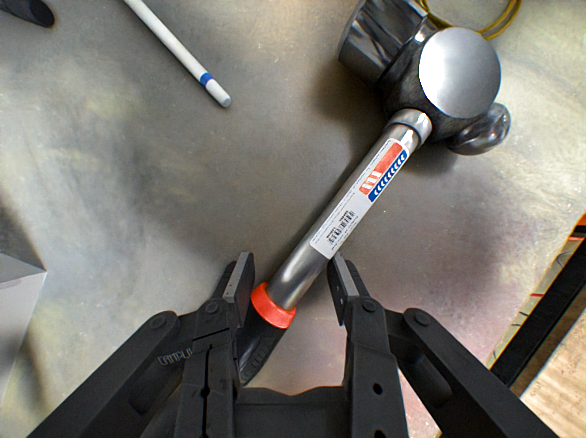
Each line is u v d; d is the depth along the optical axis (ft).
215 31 0.401
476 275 0.437
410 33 0.285
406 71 0.313
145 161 0.410
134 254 0.419
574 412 0.827
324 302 0.433
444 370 0.180
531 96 0.421
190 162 0.412
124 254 0.418
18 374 0.426
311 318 0.434
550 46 0.417
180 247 0.420
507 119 0.319
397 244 0.430
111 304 0.423
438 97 0.303
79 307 0.422
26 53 0.395
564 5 0.413
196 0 0.397
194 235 0.420
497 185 0.429
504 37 0.414
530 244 0.437
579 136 0.428
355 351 0.177
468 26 0.411
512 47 0.415
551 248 0.438
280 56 0.406
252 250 0.424
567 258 3.515
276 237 0.424
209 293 0.426
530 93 0.421
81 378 0.429
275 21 0.403
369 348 0.182
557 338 0.829
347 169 0.420
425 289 0.436
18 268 0.392
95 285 0.420
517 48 0.416
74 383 0.429
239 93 0.408
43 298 0.419
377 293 0.434
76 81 0.400
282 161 0.416
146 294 0.423
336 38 0.407
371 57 0.318
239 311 0.277
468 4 0.409
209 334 0.208
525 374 0.848
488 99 0.309
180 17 0.398
